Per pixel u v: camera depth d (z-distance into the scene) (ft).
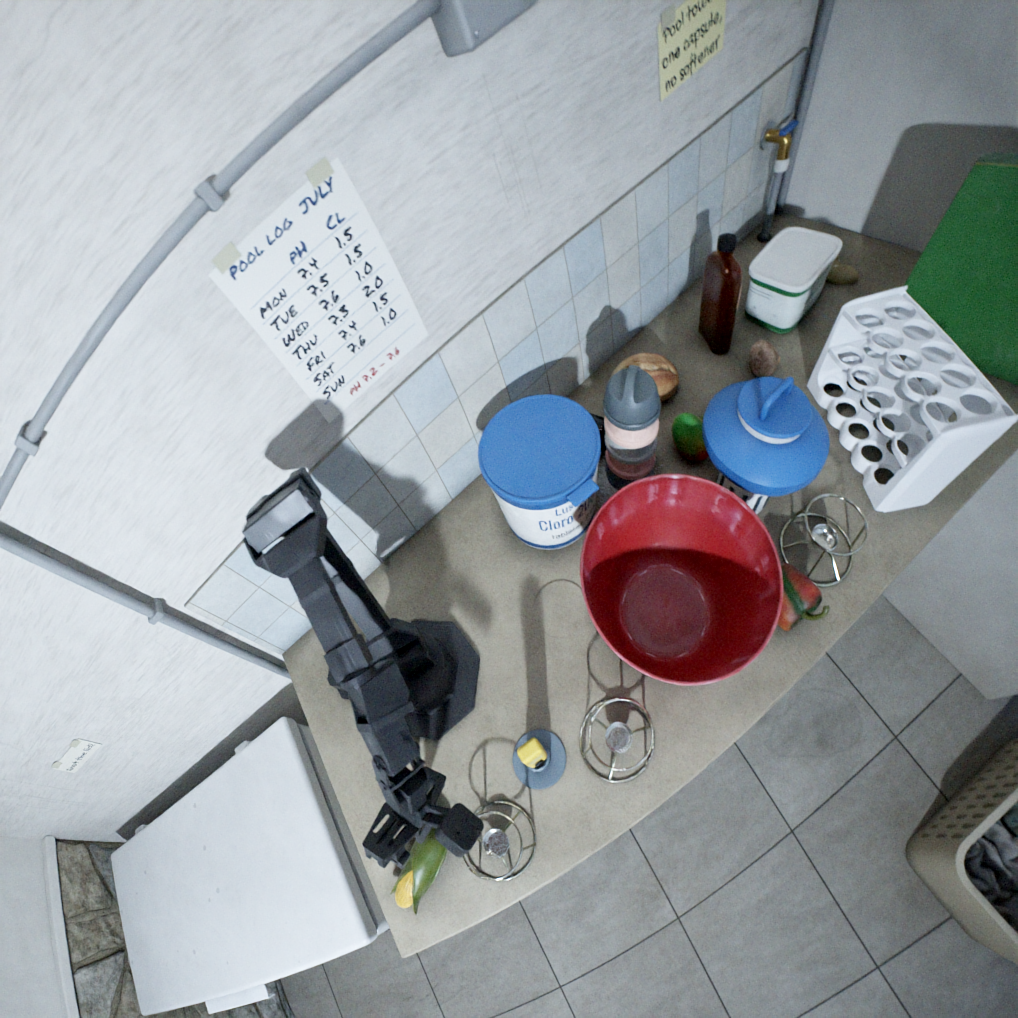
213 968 2.965
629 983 3.048
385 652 2.124
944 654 1.874
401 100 1.020
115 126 0.850
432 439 2.322
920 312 0.779
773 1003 2.141
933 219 0.869
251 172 1.109
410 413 2.138
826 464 1.303
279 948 2.696
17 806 3.451
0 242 0.951
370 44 0.811
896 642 2.207
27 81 0.660
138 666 2.785
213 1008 2.907
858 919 1.910
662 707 1.672
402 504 2.621
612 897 3.475
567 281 1.767
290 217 1.270
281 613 2.935
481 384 2.140
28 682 2.452
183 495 2.030
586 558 1.723
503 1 0.705
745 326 1.673
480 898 1.939
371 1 0.750
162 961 3.311
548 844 1.829
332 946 2.480
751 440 1.205
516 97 1.053
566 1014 3.297
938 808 1.699
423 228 1.440
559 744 1.938
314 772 3.164
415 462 2.406
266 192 1.179
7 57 0.596
